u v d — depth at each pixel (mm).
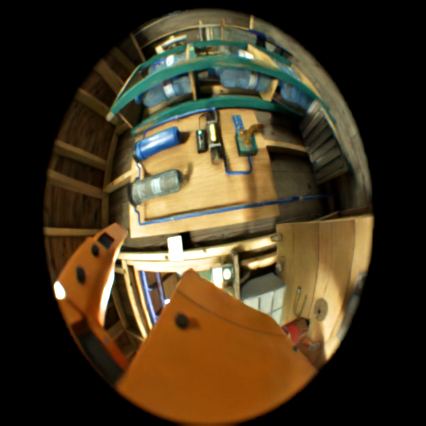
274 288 378
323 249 185
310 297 212
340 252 104
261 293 382
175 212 588
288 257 408
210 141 523
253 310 57
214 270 475
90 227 588
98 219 706
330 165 306
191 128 612
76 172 361
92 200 625
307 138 480
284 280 430
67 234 237
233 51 433
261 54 258
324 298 135
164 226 589
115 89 496
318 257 208
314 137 389
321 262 188
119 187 727
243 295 412
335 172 281
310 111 328
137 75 411
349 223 74
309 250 260
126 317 664
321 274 179
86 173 509
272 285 405
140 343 639
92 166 579
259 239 546
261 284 449
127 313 668
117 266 633
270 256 548
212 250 562
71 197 327
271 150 615
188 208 583
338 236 119
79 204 444
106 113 548
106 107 485
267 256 564
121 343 512
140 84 287
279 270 441
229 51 634
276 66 233
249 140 504
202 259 560
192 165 595
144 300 649
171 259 574
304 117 423
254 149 513
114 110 328
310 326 156
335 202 458
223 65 299
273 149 600
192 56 266
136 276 658
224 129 593
